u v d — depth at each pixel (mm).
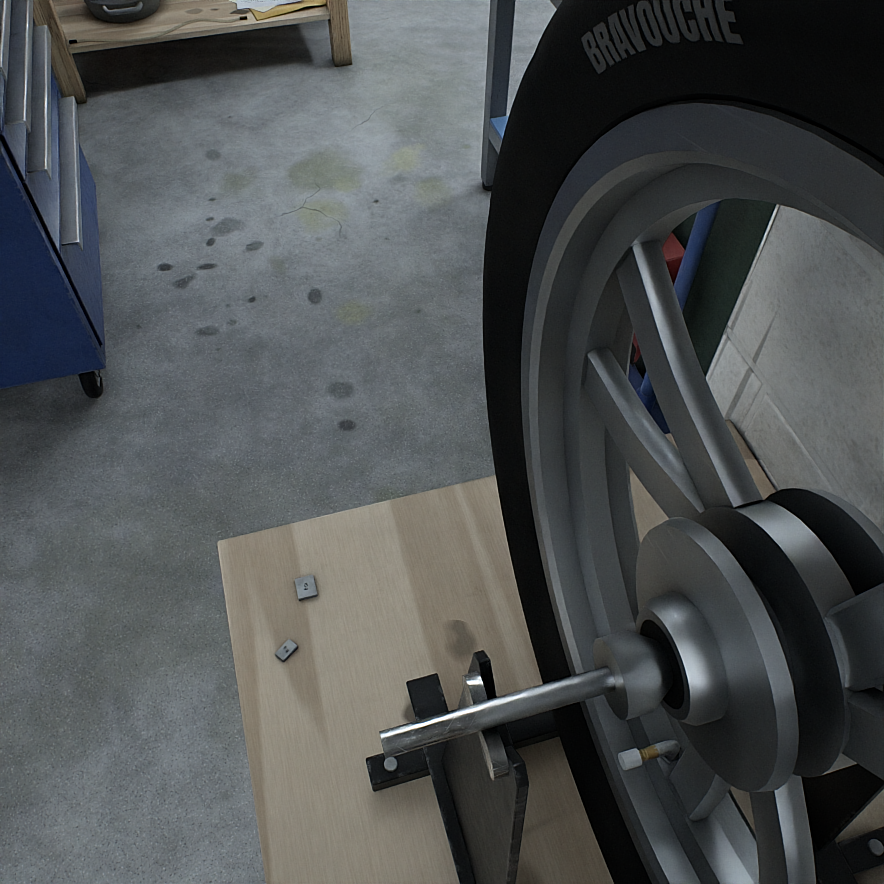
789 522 356
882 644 298
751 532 363
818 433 800
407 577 822
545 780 706
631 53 303
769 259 815
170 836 1334
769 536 351
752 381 892
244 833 1337
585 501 578
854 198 220
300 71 2745
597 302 475
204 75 2726
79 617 1563
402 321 2043
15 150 1409
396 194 2349
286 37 2879
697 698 353
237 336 2008
